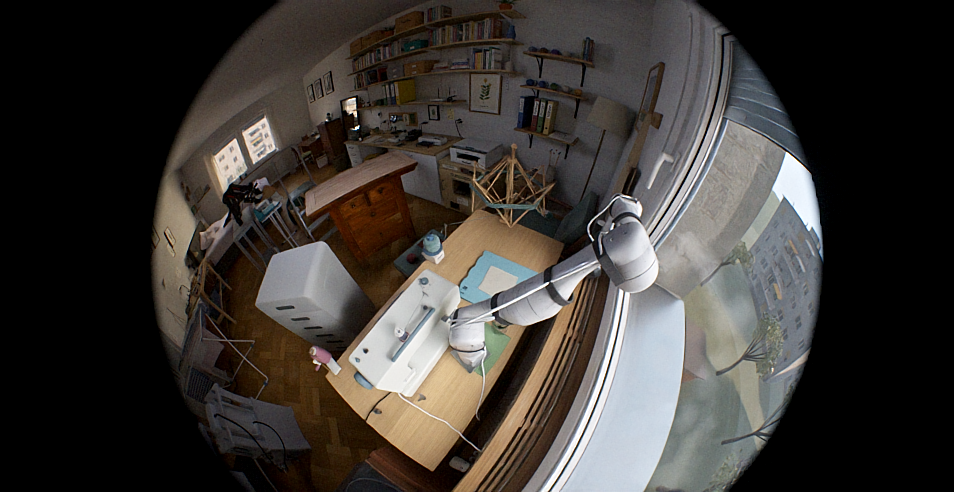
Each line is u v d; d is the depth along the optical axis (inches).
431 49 52.00
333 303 36.98
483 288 36.83
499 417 27.88
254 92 40.02
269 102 76.36
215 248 49.28
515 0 27.04
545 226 68.64
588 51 33.70
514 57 50.05
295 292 28.14
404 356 19.58
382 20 43.64
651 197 22.32
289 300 27.59
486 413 45.51
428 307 22.44
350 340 46.85
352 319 44.30
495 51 44.93
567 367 22.99
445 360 29.00
